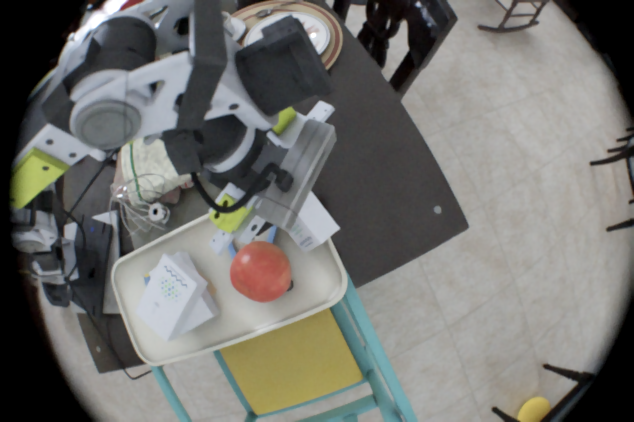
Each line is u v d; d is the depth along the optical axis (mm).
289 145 281
